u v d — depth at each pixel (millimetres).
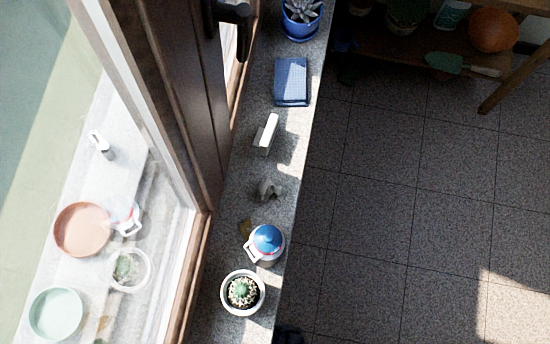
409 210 2048
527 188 2094
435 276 1975
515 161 2127
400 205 2052
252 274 942
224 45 1028
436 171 2100
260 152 1072
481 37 2011
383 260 1985
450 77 2180
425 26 2021
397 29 1961
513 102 2206
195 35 511
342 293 1943
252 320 991
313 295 1936
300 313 1915
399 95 2194
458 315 1936
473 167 2112
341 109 2164
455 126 2162
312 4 1095
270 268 1021
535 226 2049
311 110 1124
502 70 1977
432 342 1903
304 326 1902
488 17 1998
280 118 1116
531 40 2192
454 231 2030
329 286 1948
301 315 1913
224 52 1023
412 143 2132
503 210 2063
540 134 2167
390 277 1967
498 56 1994
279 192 1029
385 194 2063
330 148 2111
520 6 1482
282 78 1121
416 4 1908
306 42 1173
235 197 1061
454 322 1928
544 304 1960
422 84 2214
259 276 1016
